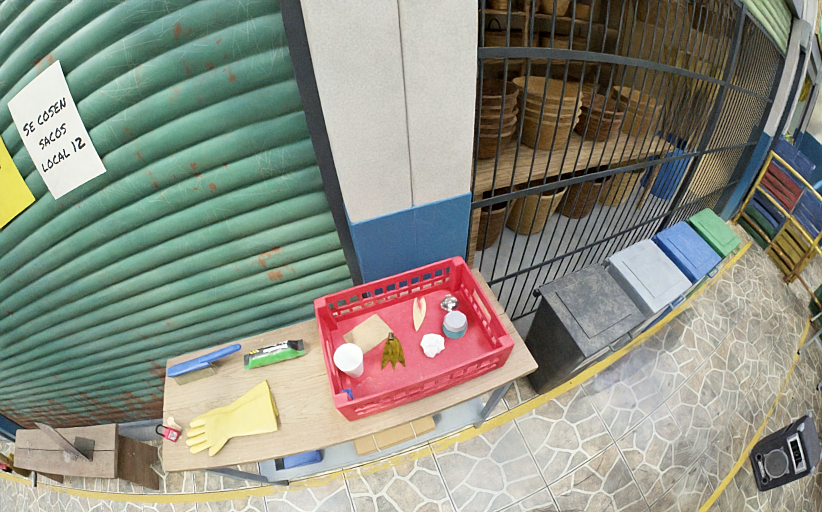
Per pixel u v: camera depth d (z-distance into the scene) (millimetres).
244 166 643
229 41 444
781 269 1650
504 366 753
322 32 414
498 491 1144
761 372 1141
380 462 1294
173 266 748
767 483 586
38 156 363
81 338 764
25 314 573
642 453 1111
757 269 1736
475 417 1195
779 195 1543
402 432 1106
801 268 1369
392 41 461
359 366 697
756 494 623
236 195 686
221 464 598
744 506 622
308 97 574
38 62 244
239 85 515
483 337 801
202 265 784
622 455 1136
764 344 1265
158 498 1059
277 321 1066
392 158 637
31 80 252
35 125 317
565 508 1025
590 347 967
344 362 749
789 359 1086
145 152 515
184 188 616
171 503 1057
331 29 415
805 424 479
